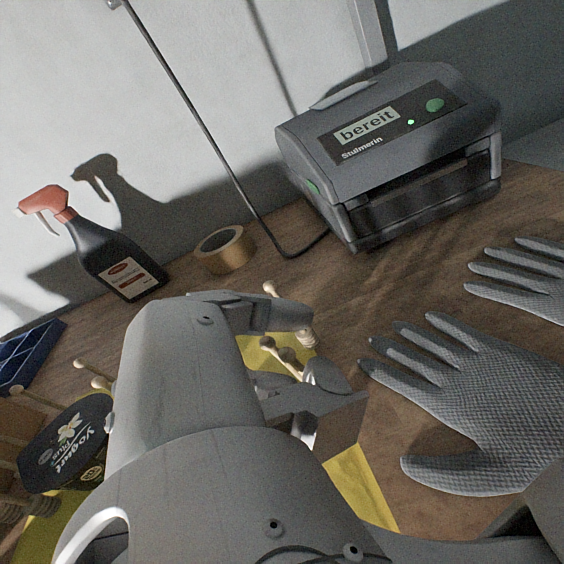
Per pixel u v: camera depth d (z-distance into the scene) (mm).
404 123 341
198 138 574
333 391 127
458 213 403
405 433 235
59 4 437
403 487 210
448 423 224
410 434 233
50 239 652
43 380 552
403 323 305
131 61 489
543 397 209
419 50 541
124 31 466
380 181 351
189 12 464
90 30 459
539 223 332
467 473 196
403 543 52
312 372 148
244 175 631
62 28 453
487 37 545
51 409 470
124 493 53
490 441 205
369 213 375
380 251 413
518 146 597
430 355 273
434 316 295
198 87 524
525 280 282
